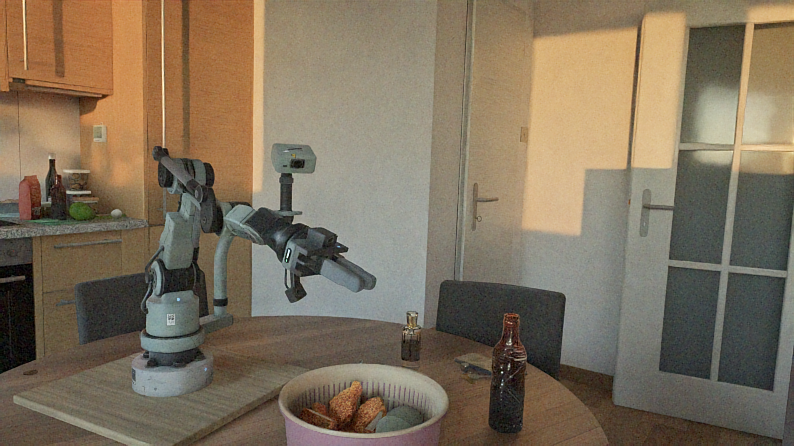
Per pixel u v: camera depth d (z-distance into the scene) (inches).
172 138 105.02
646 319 108.98
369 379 36.99
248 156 119.99
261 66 117.81
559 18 121.72
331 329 58.04
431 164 95.38
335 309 110.10
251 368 44.83
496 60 109.28
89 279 94.84
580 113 120.45
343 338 55.25
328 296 110.97
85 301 57.59
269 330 56.94
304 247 26.12
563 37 121.49
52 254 89.68
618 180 116.81
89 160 112.10
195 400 38.62
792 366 16.63
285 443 34.51
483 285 64.58
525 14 119.92
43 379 42.78
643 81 105.86
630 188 109.30
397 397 36.51
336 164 107.43
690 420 107.46
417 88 95.59
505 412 36.62
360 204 104.62
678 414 107.77
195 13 106.53
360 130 103.45
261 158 119.72
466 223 105.35
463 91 101.81
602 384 121.02
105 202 109.53
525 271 130.21
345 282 25.57
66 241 91.25
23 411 37.45
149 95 100.53
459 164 103.26
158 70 101.49
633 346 110.44
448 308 65.25
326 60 107.15
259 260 122.29
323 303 111.89
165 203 102.36
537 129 126.26
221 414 36.67
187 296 40.42
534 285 129.15
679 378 107.08
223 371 44.00
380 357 50.27
